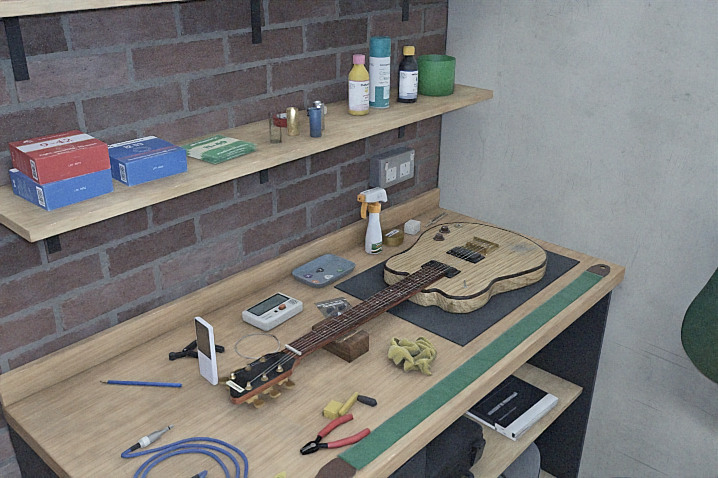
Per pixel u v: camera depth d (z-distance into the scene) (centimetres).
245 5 146.0
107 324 143.4
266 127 152.5
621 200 180.7
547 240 199.6
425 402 129.7
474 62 197.7
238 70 149.7
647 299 184.2
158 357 142.2
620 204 181.2
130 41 129.1
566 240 195.3
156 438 119.2
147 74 133.7
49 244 127.9
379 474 115.2
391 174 193.1
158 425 123.3
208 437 119.7
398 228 202.0
